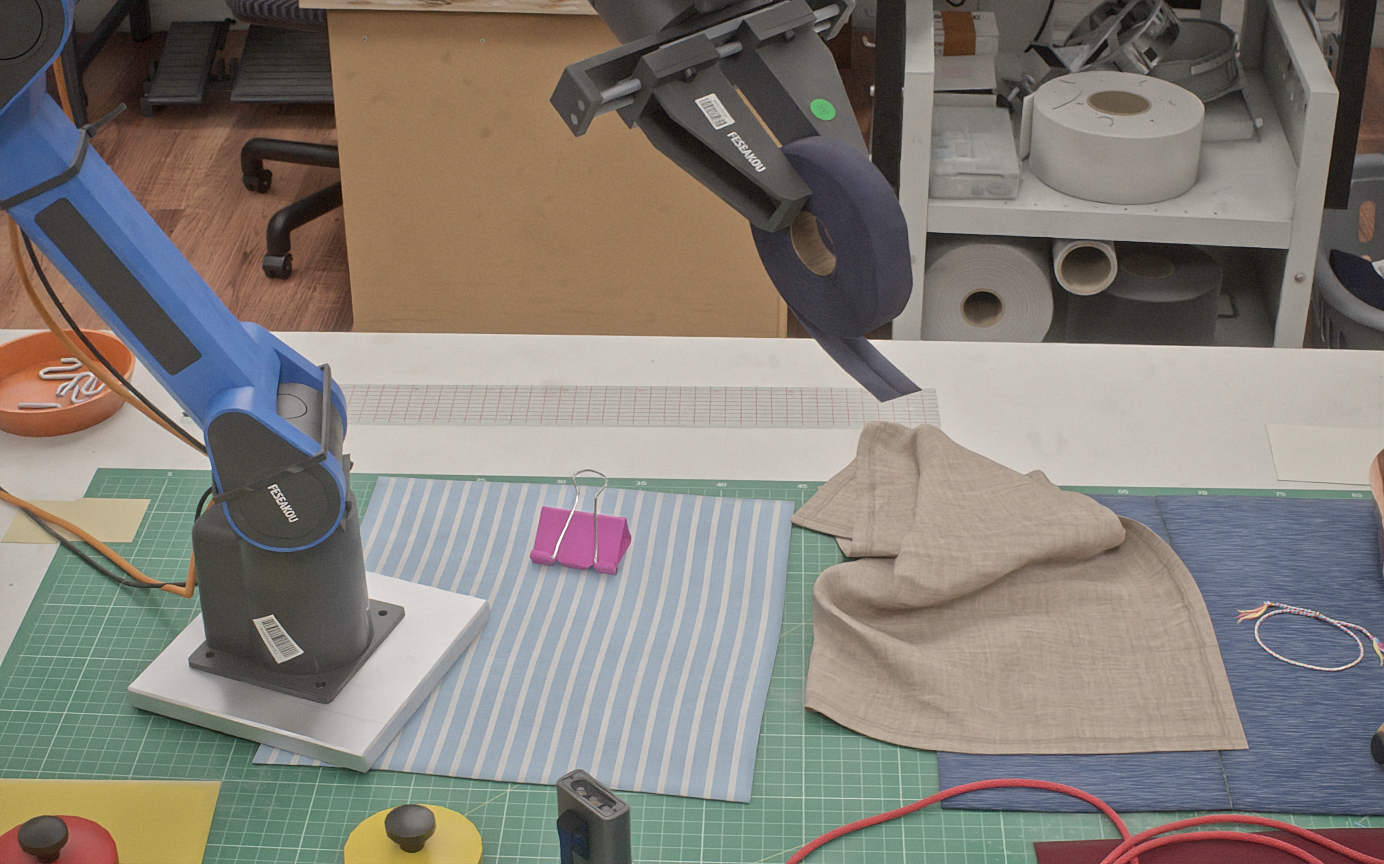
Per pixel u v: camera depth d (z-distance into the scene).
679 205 2.927
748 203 0.909
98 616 1.229
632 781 1.104
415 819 1.033
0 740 1.132
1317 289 3.158
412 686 1.149
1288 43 2.860
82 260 1.016
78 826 1.054
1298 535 1.289
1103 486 1.341
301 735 1.113
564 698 1.163
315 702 1.137
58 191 0.996
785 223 0.909
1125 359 1.484
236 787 1.102
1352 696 1.154
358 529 1.141
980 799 1.088
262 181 3.871
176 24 4.244
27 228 1.004
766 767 1.115
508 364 1.482
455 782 1.106
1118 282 2.932
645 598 1.241
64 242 1.010
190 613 1.232
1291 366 1.475
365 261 3.027
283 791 1.099
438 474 1.358
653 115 0.914
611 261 2.984
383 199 2.972
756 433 1.403
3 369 1.462
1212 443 1.389
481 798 1.095
